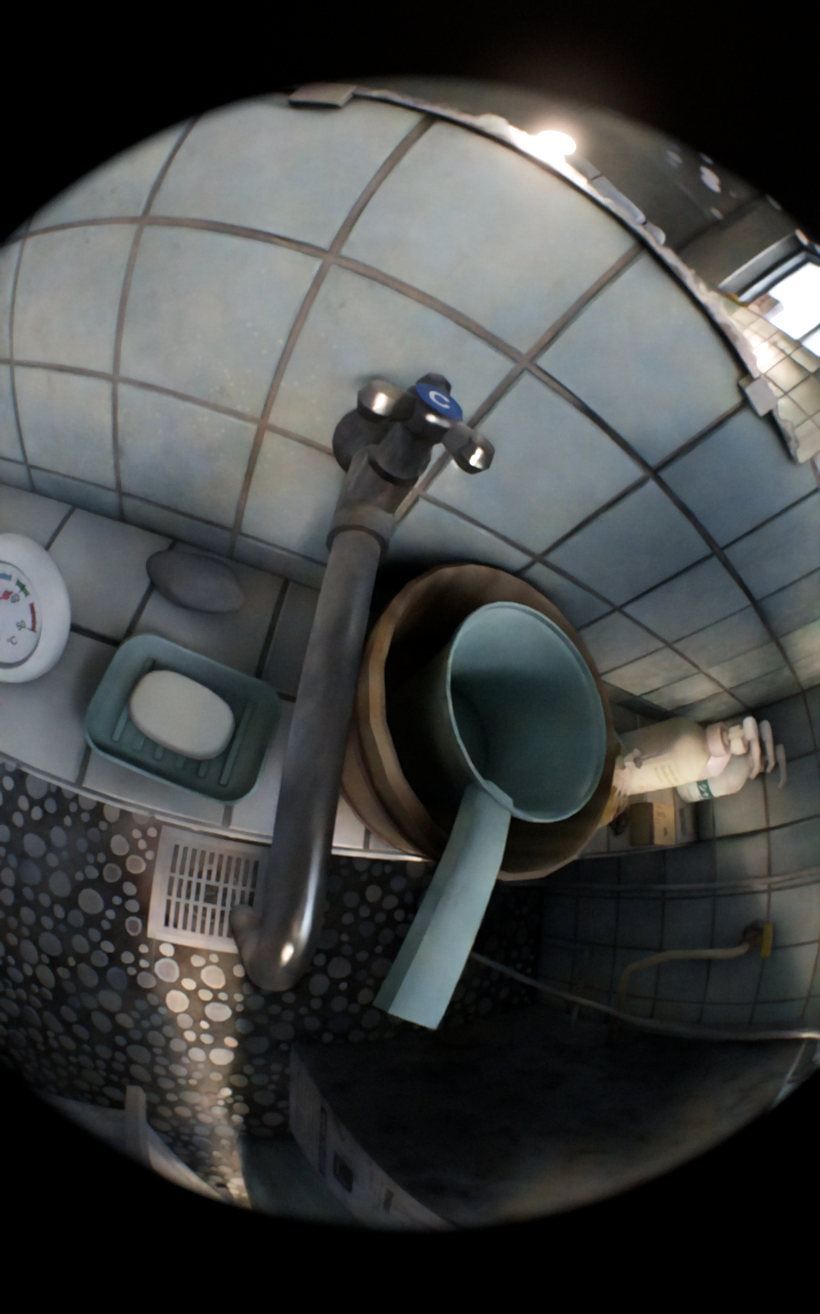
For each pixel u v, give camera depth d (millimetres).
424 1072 355
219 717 228
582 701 274
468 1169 127
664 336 120
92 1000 294
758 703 491
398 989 112
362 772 207
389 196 82
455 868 153
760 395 120
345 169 67
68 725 195
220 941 463
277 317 136
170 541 281
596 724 263
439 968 122
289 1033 433
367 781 203
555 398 168
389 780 182
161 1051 307
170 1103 241
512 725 327
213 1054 350
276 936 88
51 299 84
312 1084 297
